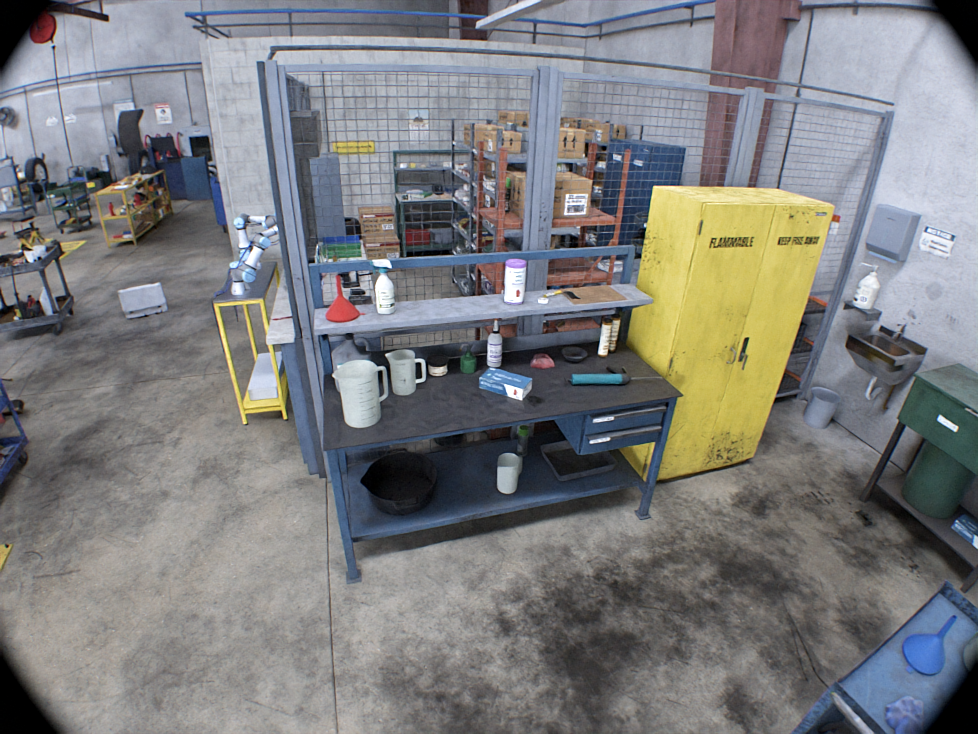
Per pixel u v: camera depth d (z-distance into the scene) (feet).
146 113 43.917
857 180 11.395
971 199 8.777
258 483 10.304
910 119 9.767
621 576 8.562
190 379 13.875
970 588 7.903
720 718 6.361
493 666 7.088
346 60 20.864
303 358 9.138
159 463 10.664
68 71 39.752
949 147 9.021
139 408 12.495
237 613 7.608
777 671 6.934
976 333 9.089
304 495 10.063
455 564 8.710
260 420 12.281
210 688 6.484
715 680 6.865
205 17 19.395
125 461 10.641
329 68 6.941
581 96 24.433
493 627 7.658
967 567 8.362
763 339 9.416
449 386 8.376
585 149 23.658
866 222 11.344
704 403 9.772
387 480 9.491
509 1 30.726
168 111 44.462
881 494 10.358
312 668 6.910
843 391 12.581
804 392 13.695
